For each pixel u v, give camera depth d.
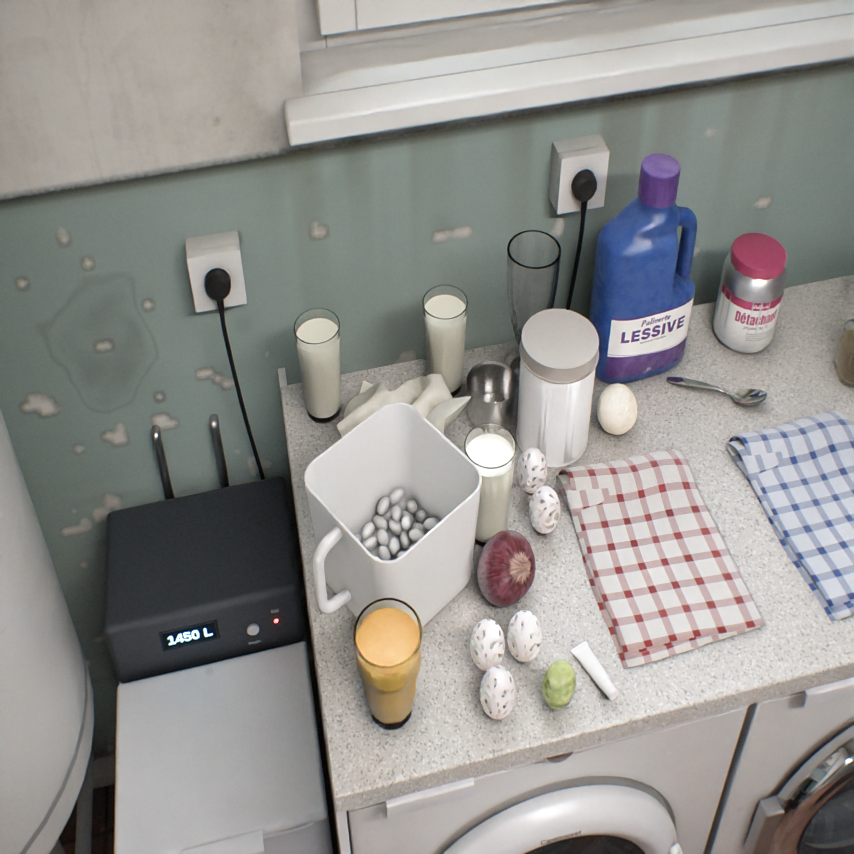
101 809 2.092
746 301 1.508
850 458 1.404
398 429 1.304
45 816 1.369
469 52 1.432
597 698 1.178
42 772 1.343
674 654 1.214
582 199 1.489
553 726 1.156
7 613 1.215
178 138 1.355
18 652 1.249
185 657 1.575
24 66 1.255
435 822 1.348
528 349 1.340
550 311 1.390
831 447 1.410
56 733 1.368
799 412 1.478
